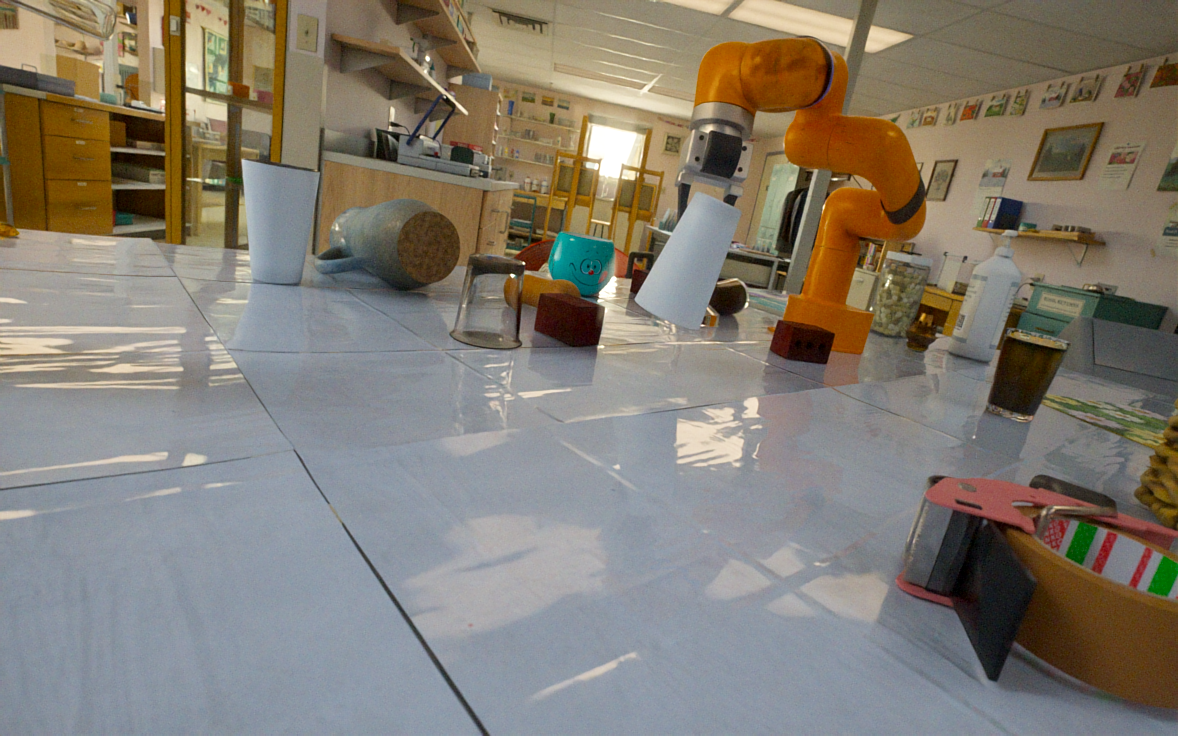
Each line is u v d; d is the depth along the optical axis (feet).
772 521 1.341
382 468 1.239
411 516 1.094
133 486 1.020
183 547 0.902
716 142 2.309
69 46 27.923
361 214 2.980
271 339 1.885
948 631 1.061
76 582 0.801
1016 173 14.921
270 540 0.952
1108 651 0.935
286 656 0.747
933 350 4.405
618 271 7.175
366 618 0.829
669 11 14.791
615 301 3.815
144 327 1.775
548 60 23.372
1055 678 0.992
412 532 1.046
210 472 1.101
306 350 1.849
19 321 1.640
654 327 3.237
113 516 0.941
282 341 1.887
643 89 25.530
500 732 0.693
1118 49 11.915
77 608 0.761
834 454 1.840
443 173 7.805
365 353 1.927
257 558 0.908
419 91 10.307
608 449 1.557
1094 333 6.564
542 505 1.222
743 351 3.072
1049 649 0.985
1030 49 12.712
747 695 0.828
